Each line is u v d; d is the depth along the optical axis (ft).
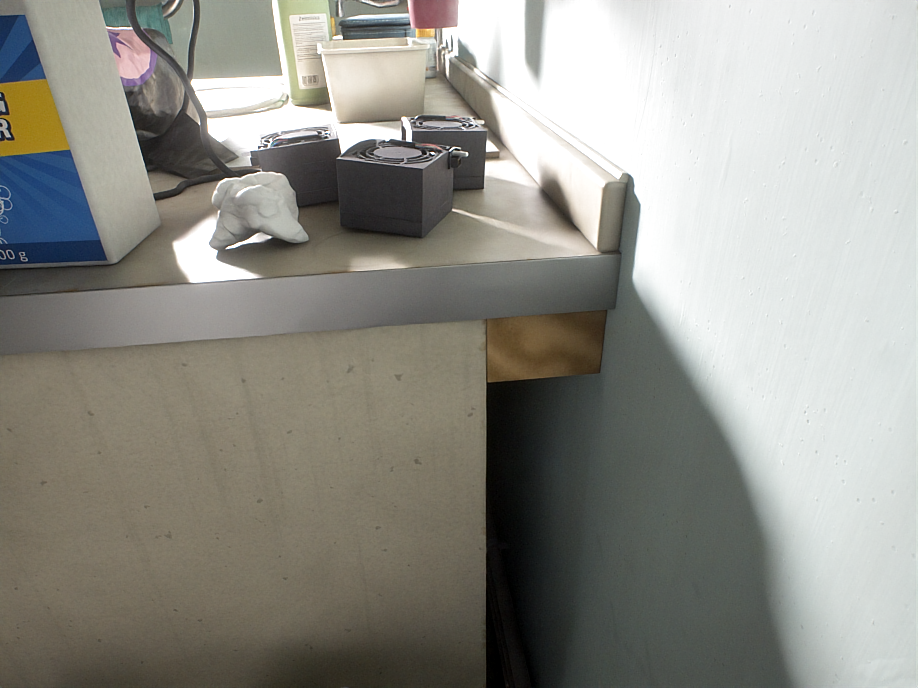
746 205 0.802
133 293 1.191
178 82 2.280
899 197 0.560
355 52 2.476
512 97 2.116
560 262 1.251
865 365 0.617
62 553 1.567
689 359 0.997
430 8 1.994
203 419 1.406
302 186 1.571
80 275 1.245
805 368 0.710
